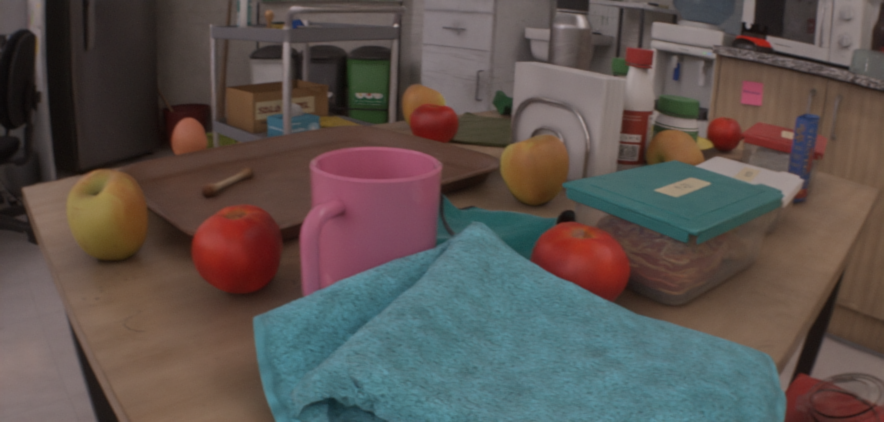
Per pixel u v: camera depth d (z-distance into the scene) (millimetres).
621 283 368
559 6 918
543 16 2916
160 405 275
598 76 625
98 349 314
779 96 1715
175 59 3775
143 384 289
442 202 540
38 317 1653
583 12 912
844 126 1568
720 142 902
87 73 2962
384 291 318
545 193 588
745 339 363
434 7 2928
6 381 1316
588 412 241
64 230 480
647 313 397
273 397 275
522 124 732
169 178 629
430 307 290
